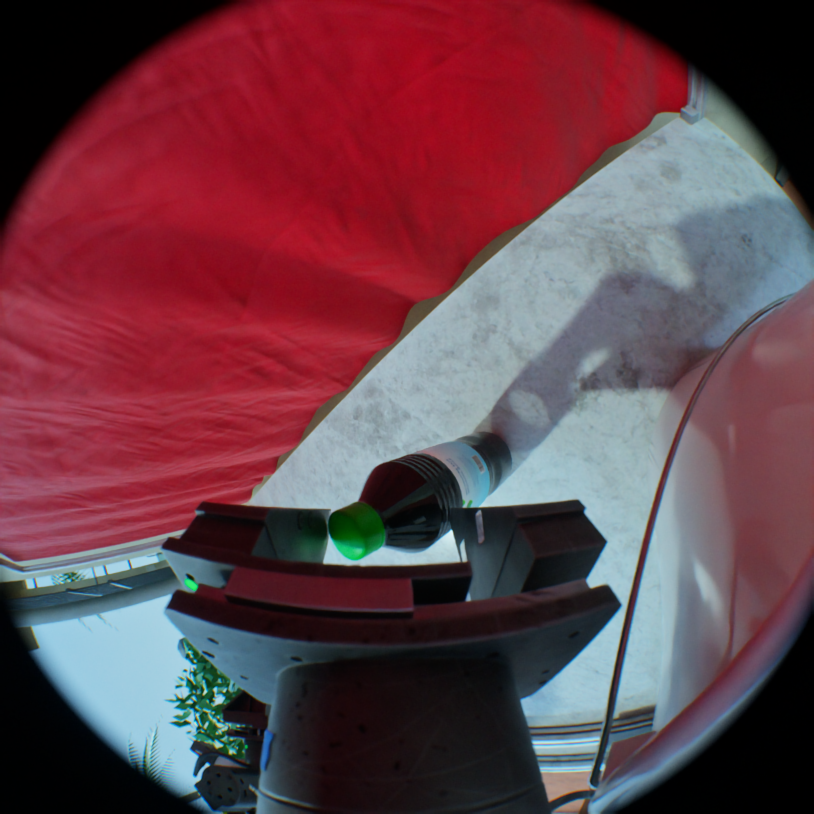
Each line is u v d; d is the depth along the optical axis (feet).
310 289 0.762
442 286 0.993
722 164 0.307
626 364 0.698
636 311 0.659
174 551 0.167
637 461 0.691
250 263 0.583
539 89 0.334
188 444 1.067
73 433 0.555
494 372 0.956
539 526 0.240
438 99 0.351
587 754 0.601
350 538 0.444
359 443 1.364
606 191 0.633
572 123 0.455
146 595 3.135
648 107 0.356
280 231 0.527
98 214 0.230
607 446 0.749
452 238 0.817
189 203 0.343
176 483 1.293
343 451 1.439
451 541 1.100
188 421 0.970
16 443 0.331
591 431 0.777
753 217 0.304
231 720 0.552
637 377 0.680
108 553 1.464
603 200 0.648
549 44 0.211
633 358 0.683
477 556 0.355
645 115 0.393
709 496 0.193
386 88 0.310
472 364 1.002
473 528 0.382
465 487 0.609
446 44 0.219
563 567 0.215
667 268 0.572
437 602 0.192
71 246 0.223
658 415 0.647
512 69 0.282
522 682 0.184
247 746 0.499
